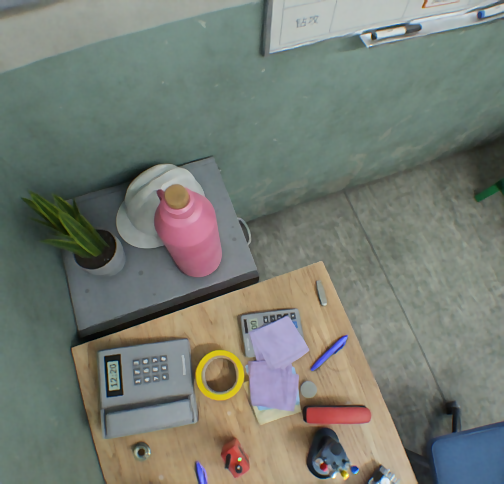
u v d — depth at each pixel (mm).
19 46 647
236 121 1081
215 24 761
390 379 1590
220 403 882
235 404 882
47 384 747
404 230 1813
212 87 926
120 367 847
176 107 946
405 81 1183
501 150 1972
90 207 1120
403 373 1598
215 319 946
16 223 855
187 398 863
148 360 866
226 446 800
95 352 917
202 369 861
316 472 819
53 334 858
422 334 1653
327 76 1036
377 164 1731
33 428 635
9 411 585
